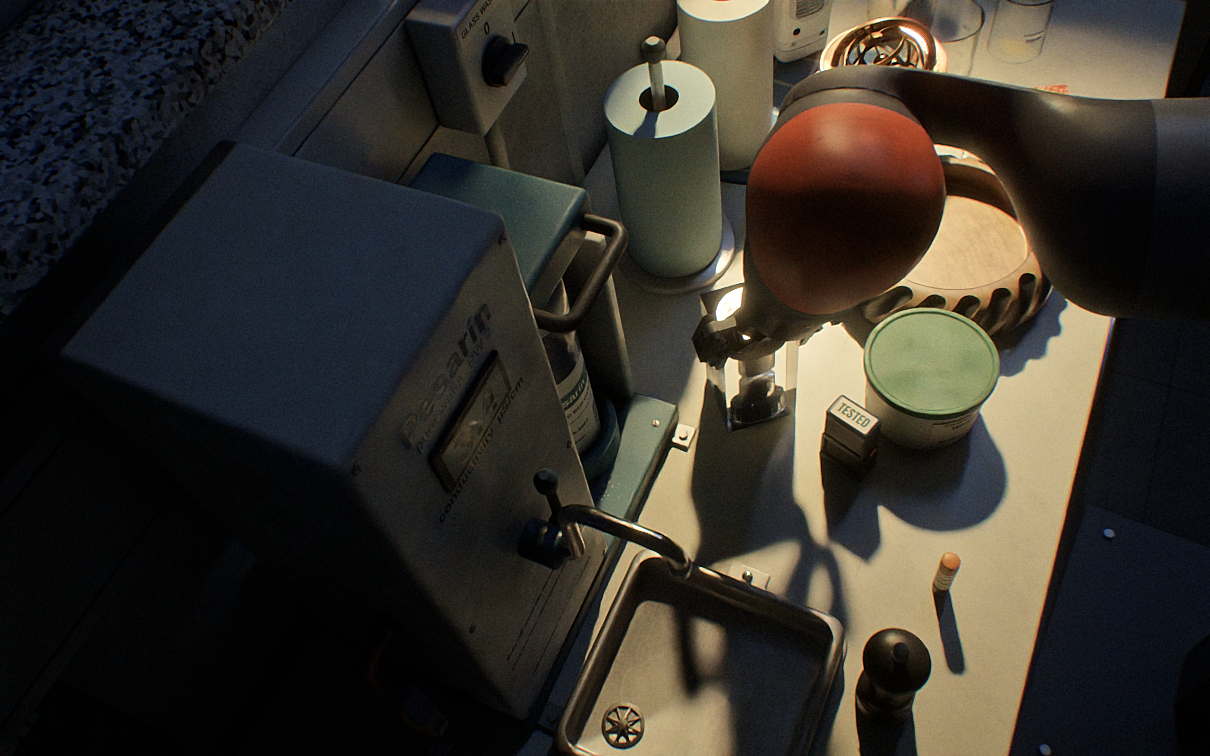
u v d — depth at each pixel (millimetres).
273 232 585
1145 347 2033
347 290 550
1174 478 1870
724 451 1041
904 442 1001
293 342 535
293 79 762
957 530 954
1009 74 1283
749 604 933
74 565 659
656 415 1043
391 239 567
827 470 1010
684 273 1160
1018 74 1280
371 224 576
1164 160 556
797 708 881
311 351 529
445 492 601
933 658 891
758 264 701
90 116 540
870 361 977
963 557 938
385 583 647
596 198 1274
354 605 775
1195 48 1416
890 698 822
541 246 753
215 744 942
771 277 690
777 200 624
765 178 643
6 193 515
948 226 1112
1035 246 632
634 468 1012
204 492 672
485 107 874
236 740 973
